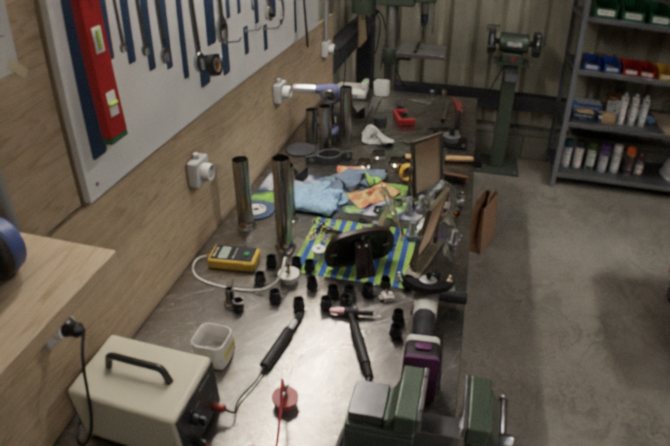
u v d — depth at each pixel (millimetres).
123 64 1069
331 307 1387
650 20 3081
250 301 1405
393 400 955
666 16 3127
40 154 896
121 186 1160
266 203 1826
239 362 1220
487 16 3840
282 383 1042
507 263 3034
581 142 3724
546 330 2557
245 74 1706
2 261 579
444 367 1208
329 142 2155
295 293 1435
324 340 1285
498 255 3101
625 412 2105
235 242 1639
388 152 2195
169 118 1288
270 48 1888
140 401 934
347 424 945
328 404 1119
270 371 1198
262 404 1117
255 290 1430
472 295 2795
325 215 1761
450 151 2209
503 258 3076
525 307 2707
